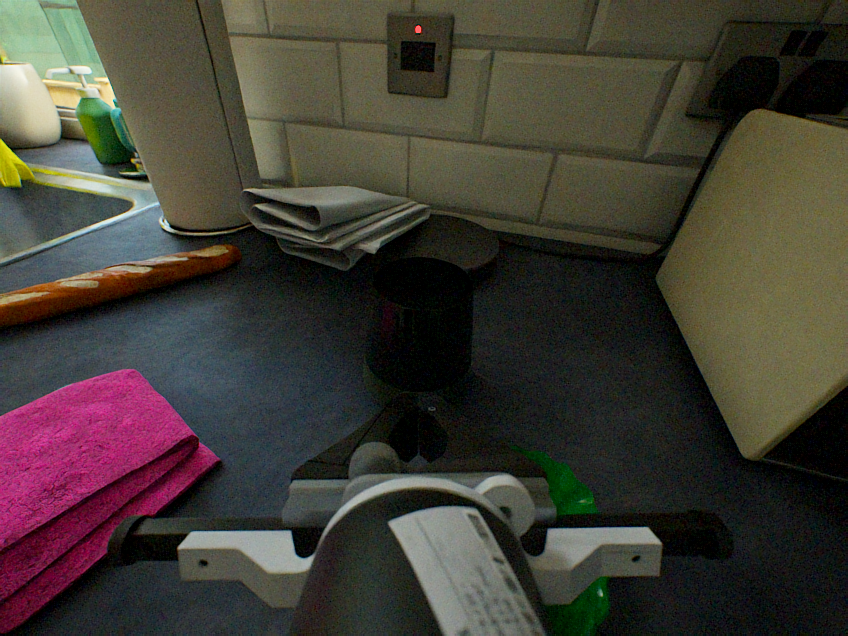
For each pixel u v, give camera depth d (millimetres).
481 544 70
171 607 172
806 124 248
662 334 364
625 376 313
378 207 424
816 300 211
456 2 416
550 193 510
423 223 521
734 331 275
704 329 313
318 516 103
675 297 375
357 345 329
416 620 52
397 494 82
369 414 268
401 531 70
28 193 672
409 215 457
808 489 236
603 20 390
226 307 367
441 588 57
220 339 327
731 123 390
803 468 233
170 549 102
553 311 388
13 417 219
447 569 61
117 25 355
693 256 357
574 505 221
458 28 429
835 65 337
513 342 343
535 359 325
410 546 66
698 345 317
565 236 535
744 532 212
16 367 289
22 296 326
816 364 202
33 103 775
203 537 99
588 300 409
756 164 292
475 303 394
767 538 210
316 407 271
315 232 351
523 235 549
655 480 236
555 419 272
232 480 223
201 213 476
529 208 529
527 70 434
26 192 672
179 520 107
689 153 435
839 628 178
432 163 530
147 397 243
